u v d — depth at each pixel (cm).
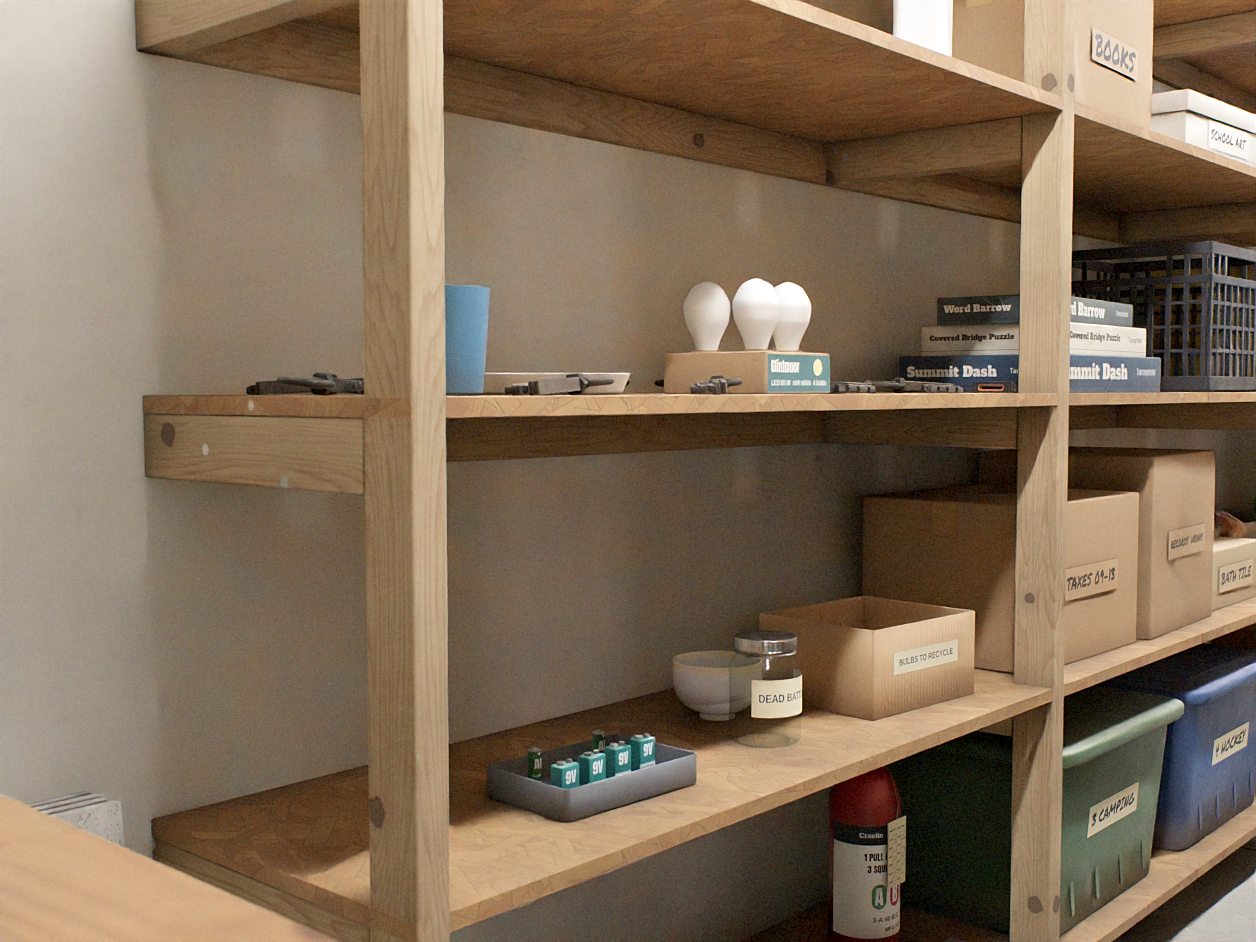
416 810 112.1
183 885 65.7
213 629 144.8
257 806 144.5
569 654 185.3
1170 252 260.9
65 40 130.6
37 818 76.0
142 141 136.8
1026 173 200.3
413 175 109.2
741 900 216.6
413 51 108.7
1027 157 200.1
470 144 168.8
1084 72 214.1
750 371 161.9
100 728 135.9
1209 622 258.1
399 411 111.0
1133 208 303.2
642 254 193.2
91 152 132.9
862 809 204.3
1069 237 199.2
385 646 113.5
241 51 142.6
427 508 111.6
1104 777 224.5
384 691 113.9
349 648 158.1
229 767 146.9
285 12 121.8
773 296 163.6
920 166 211.7
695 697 178.8
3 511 127.9
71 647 133.3
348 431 115.6
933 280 253.7
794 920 225.3
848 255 232.3
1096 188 272.9
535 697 180.8
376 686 114.6
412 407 110.2
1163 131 252.0
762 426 212.7
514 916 179.5
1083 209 296.4
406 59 108.6
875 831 204.3
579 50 161.6
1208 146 257.0
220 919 61.5
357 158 156.3
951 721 181.3
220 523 145.0
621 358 190.8
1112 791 227.8
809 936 218.7
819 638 187.2
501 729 176.5
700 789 150.5
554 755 154.1
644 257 193.6
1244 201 291.9
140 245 137.1
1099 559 224.9
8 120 126.9
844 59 166.1
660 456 197.8
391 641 113.0
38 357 129.8
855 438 221.5
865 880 204.7
